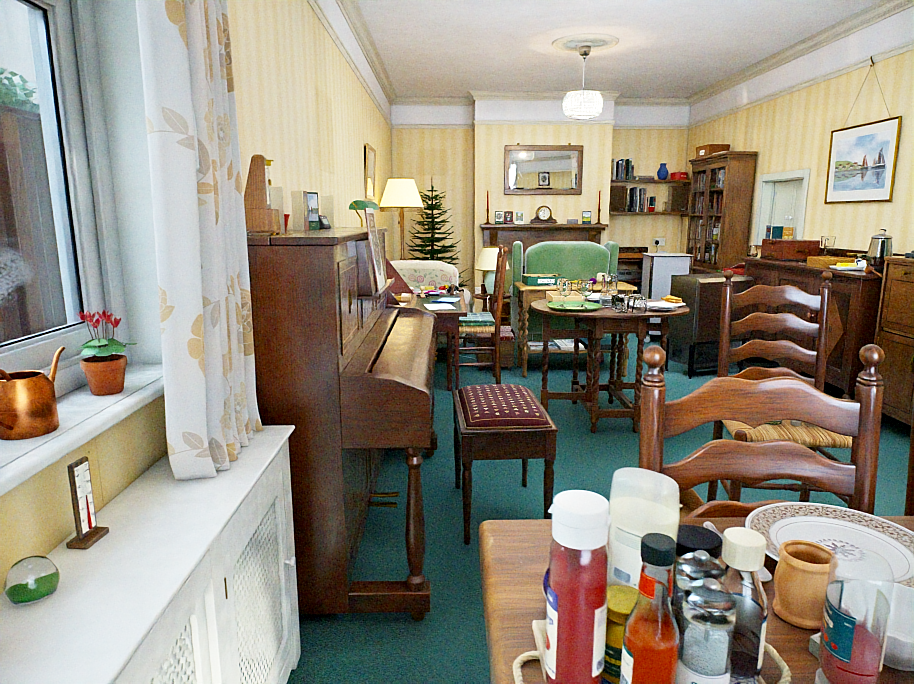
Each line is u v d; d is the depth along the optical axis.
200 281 1.283
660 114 7.652
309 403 1.827
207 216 1.310
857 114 4.526
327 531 1.910
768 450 1.142
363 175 5.139
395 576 2.250
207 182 1.298
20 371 1.129
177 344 1.276
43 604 0.930
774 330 2.636
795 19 4.533
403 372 2.003
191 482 1.355
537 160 7.371
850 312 3.841
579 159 7.361
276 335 1.784
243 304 1.601
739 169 5.982
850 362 3.835
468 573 2.269
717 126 6.872
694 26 4.701
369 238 2.310
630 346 6.190
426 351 2.377
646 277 6.401
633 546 0.699
